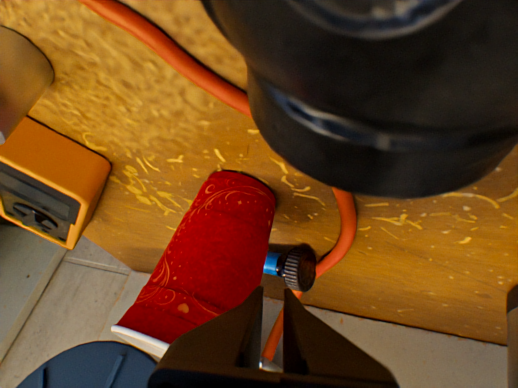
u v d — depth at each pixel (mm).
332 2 58
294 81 77
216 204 243
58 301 677
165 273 223
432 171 82
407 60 58
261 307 161
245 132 222
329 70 68
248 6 68
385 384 96
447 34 53
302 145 90
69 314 643
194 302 206
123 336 241
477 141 77
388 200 224
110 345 357
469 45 53
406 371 347
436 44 54
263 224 246
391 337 369
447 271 264
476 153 79
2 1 208
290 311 146
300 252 301
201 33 176
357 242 277
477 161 82
